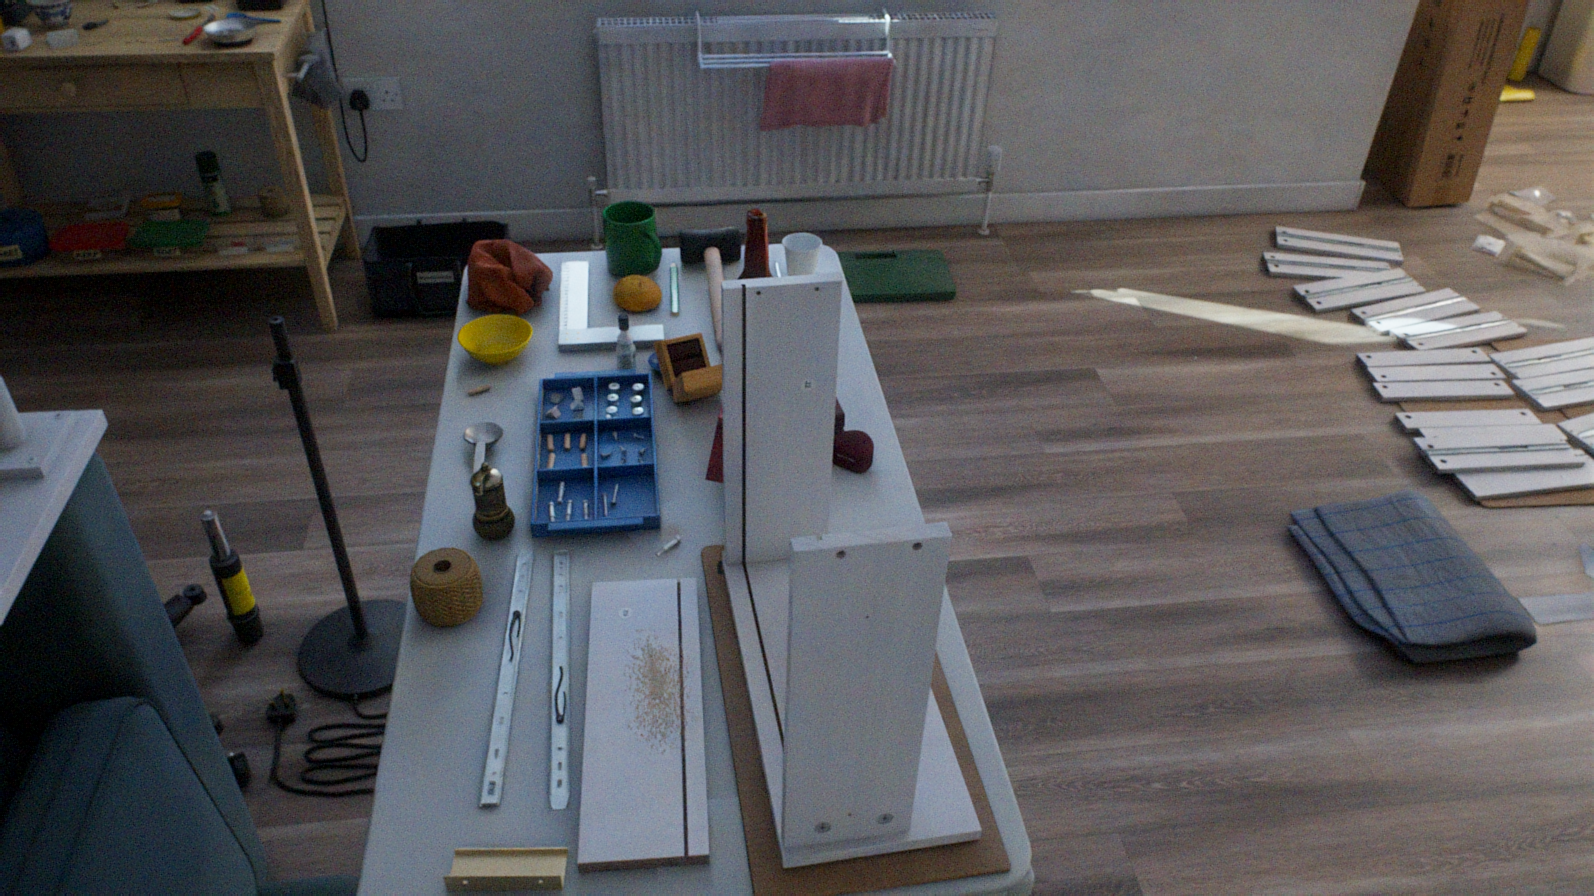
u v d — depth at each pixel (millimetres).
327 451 2710
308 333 3094
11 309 3148
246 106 2730
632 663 1235
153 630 1471
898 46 3216
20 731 1432
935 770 1129
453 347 1720
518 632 1281
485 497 1356
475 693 1218
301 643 2251
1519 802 2038
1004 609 2369
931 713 1183
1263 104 3567
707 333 1767
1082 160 3602
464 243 3264
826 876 1058
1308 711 2184
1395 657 2295
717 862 1072
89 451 1309
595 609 1295
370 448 2722
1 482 1241
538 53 3199
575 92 3276
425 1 3081
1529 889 1906
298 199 2871
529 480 1488
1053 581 2436
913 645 925
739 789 1128
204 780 1604
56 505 1229
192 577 2381
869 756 999
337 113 3226
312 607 2325
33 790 1271
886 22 3173
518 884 1039
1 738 1371
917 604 898
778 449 1256
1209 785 2049
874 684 945
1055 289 3372
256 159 3274
